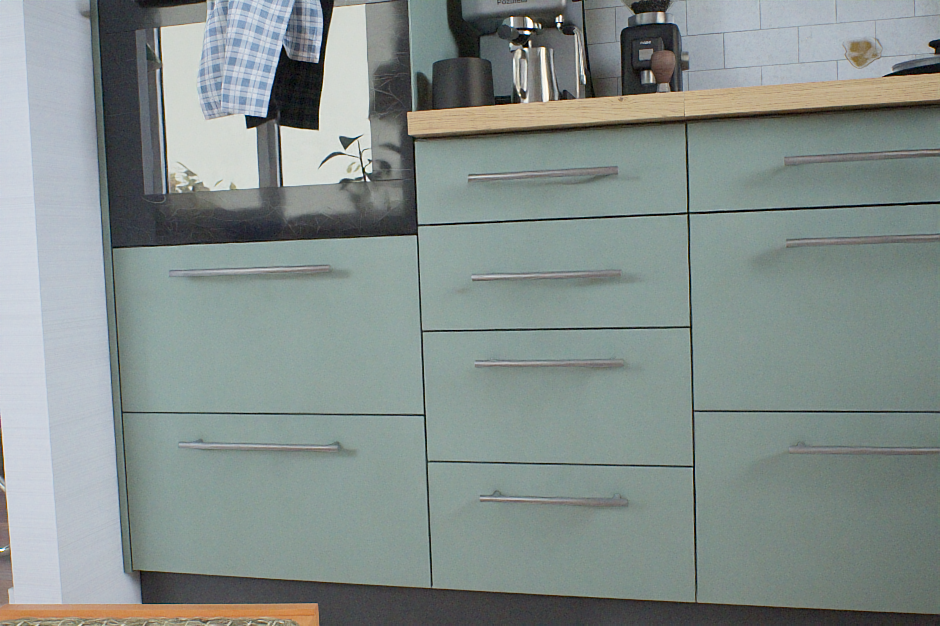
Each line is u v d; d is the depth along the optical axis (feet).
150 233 5.945
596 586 5.384
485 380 5.462
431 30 5.786
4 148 5.482
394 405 5.614
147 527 6.107
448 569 5.603
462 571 5.582
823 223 4.938
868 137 4.852
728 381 5.118
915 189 4.813
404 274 5.540
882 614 5.157
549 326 5.345
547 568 5.450
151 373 6.016
